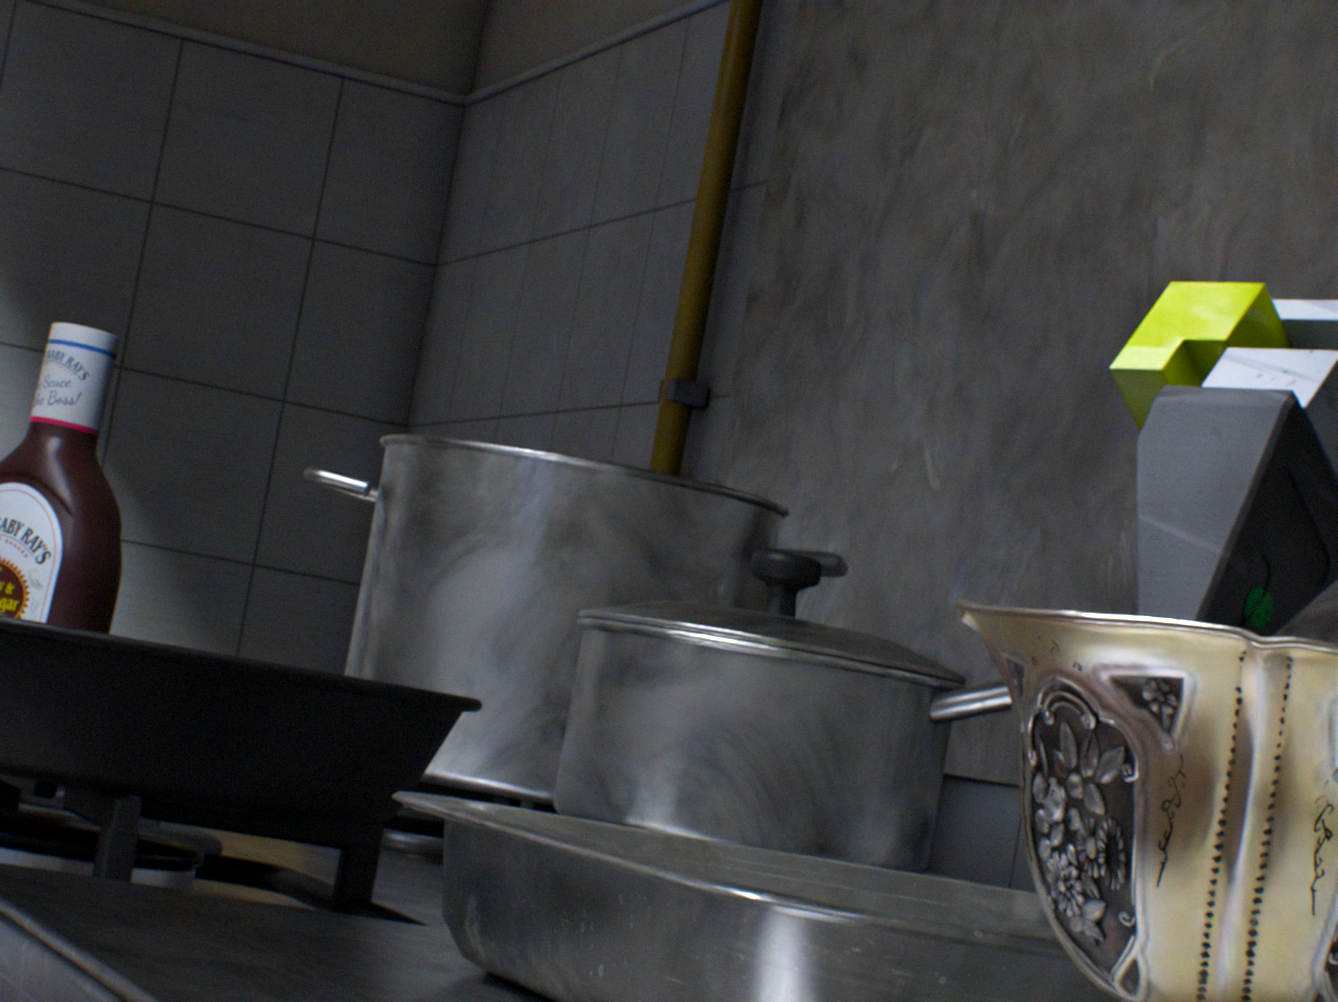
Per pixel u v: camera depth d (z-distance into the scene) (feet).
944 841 5.846
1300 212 5.063
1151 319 1.840
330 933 2.731
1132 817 1.388
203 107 9.492
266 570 9.562
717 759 4.490
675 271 7.751
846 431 6.568
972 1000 1.989
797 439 6.802
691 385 7.349
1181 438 1.728
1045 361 5.791
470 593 5.371
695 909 2.080
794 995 1.976
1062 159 5.880
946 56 6.452
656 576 5.382
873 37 6.826
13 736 3.059
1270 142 5.190
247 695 3.098
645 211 8.038
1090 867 1.405
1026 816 1.461
